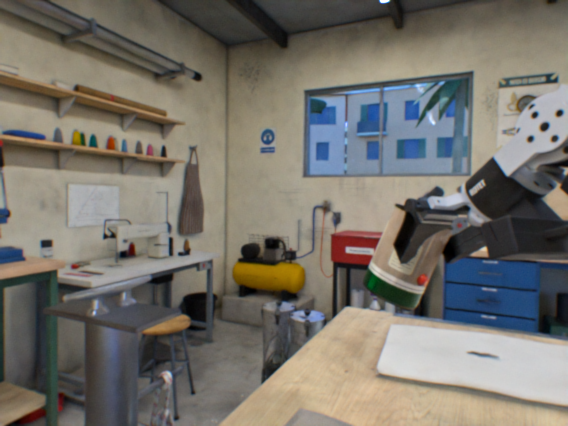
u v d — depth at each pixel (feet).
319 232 12.626
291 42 12.918
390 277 1.467
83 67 8.748
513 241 0.931
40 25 7.840
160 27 10.919
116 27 9.545
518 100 10.076
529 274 8.219
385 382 2.332
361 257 10.295
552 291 9.925
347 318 3.560
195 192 12.152
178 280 11.891
